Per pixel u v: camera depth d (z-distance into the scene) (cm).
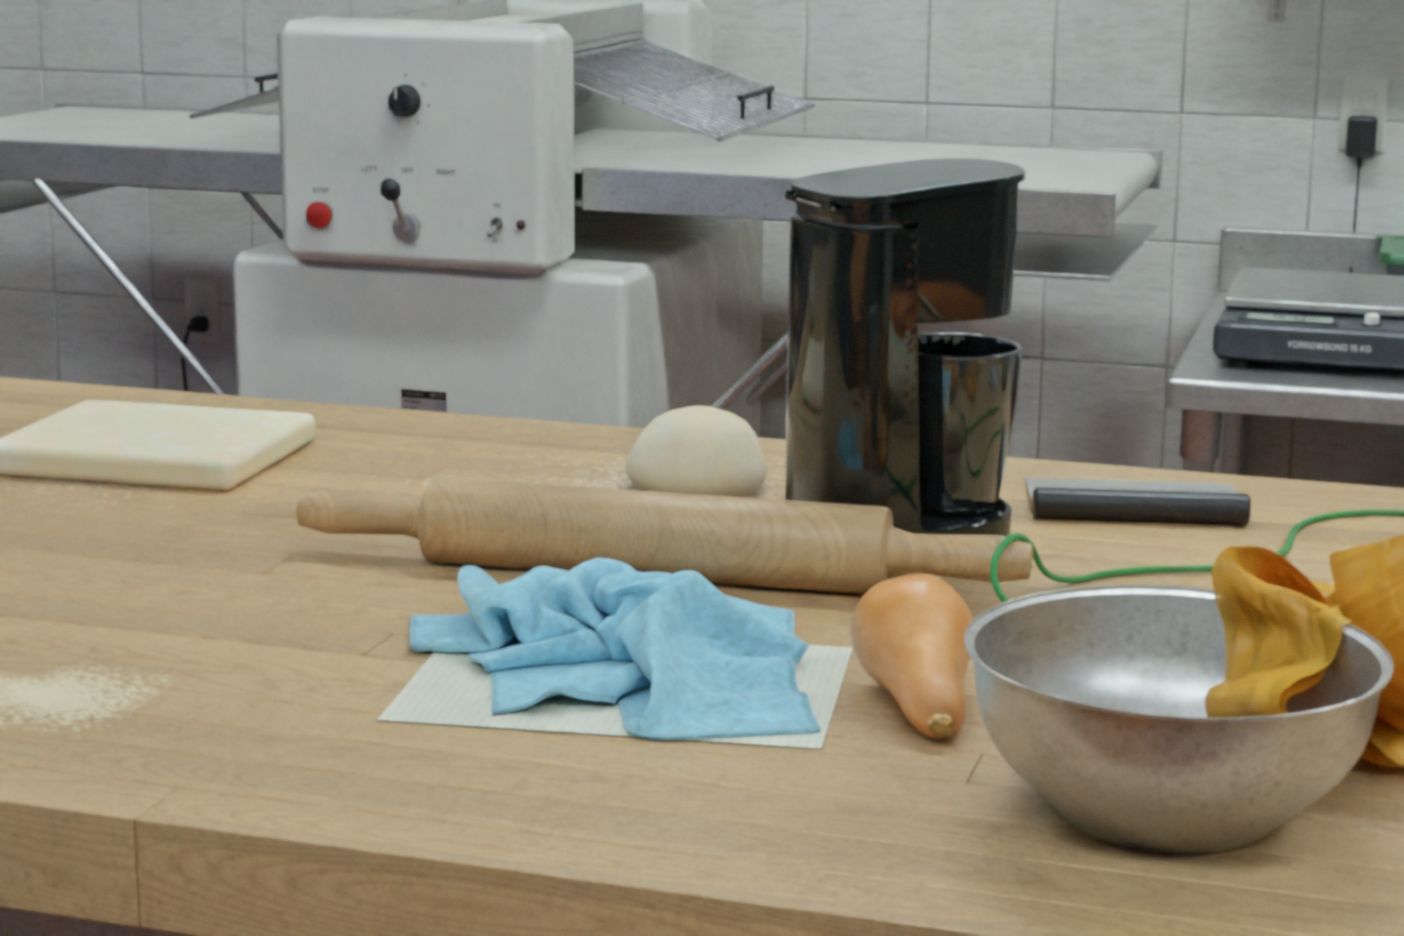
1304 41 371.4
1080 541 164.7
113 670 136.7
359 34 326.9
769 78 397.4
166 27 427.3
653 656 129.7
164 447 178.3
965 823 116.1
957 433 159.7
